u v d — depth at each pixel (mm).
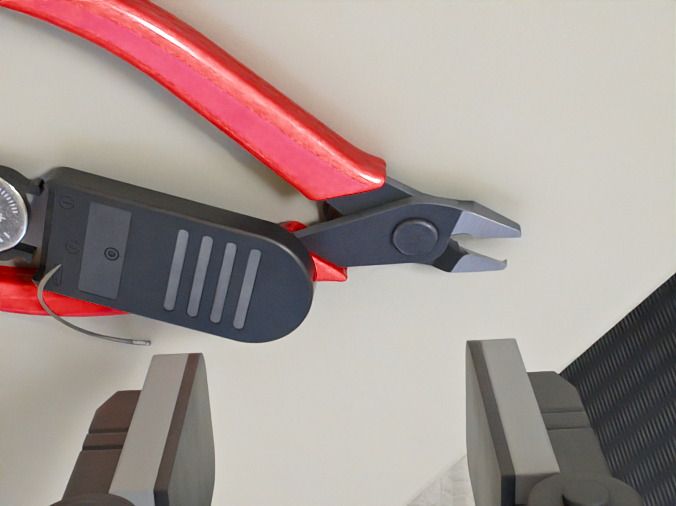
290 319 240
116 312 254
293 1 209
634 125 226
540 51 214
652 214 241
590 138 228
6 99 226
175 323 244
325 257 243
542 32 212
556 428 142
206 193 241
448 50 215
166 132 230
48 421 297
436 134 229
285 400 288
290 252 232
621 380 326
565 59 216
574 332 267
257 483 313
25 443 303
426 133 229
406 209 233
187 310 242
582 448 137
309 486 313
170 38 206
